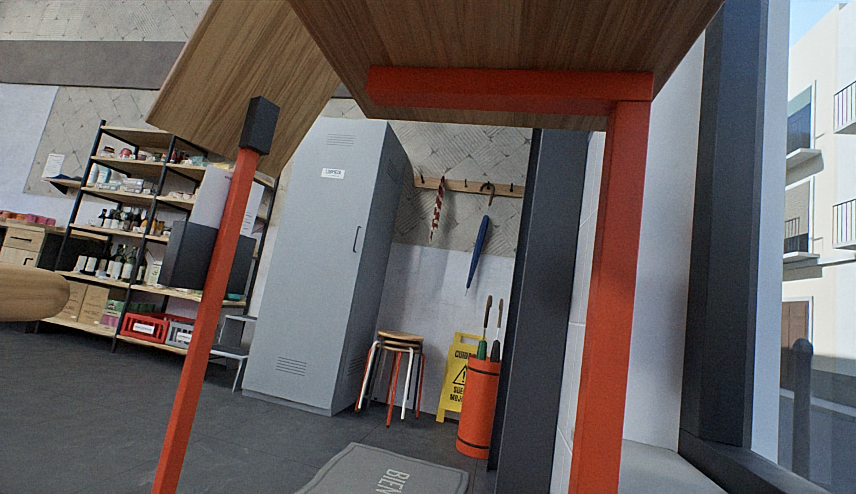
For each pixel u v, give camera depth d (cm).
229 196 61.2
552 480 64.9
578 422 29.5
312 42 65.9
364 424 203.3
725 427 44.0
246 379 217.3
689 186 54.2
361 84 41.2
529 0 26.7
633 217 29.8
